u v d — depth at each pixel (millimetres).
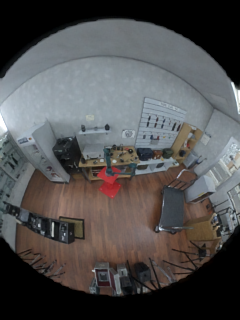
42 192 1465
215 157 1213
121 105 1129
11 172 953
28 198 1184
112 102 1077
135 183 1956
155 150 1790
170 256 494
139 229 1126
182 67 337
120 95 1000
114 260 621
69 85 736
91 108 1101
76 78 684
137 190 1810
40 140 879
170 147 2007
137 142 1734
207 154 1544
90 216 1305
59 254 489
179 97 959
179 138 1631
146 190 1804
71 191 1671
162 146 1905
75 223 1131
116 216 1350
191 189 1386
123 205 1536
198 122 1356
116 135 1562
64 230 844
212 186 848
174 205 1206
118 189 1812
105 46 276
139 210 1442
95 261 569
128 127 1456
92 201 1561
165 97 1005
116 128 1446
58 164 1431
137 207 1496
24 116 765
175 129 1521
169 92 920
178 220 945
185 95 897
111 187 1753
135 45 237
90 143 1620
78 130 1354
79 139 1503
